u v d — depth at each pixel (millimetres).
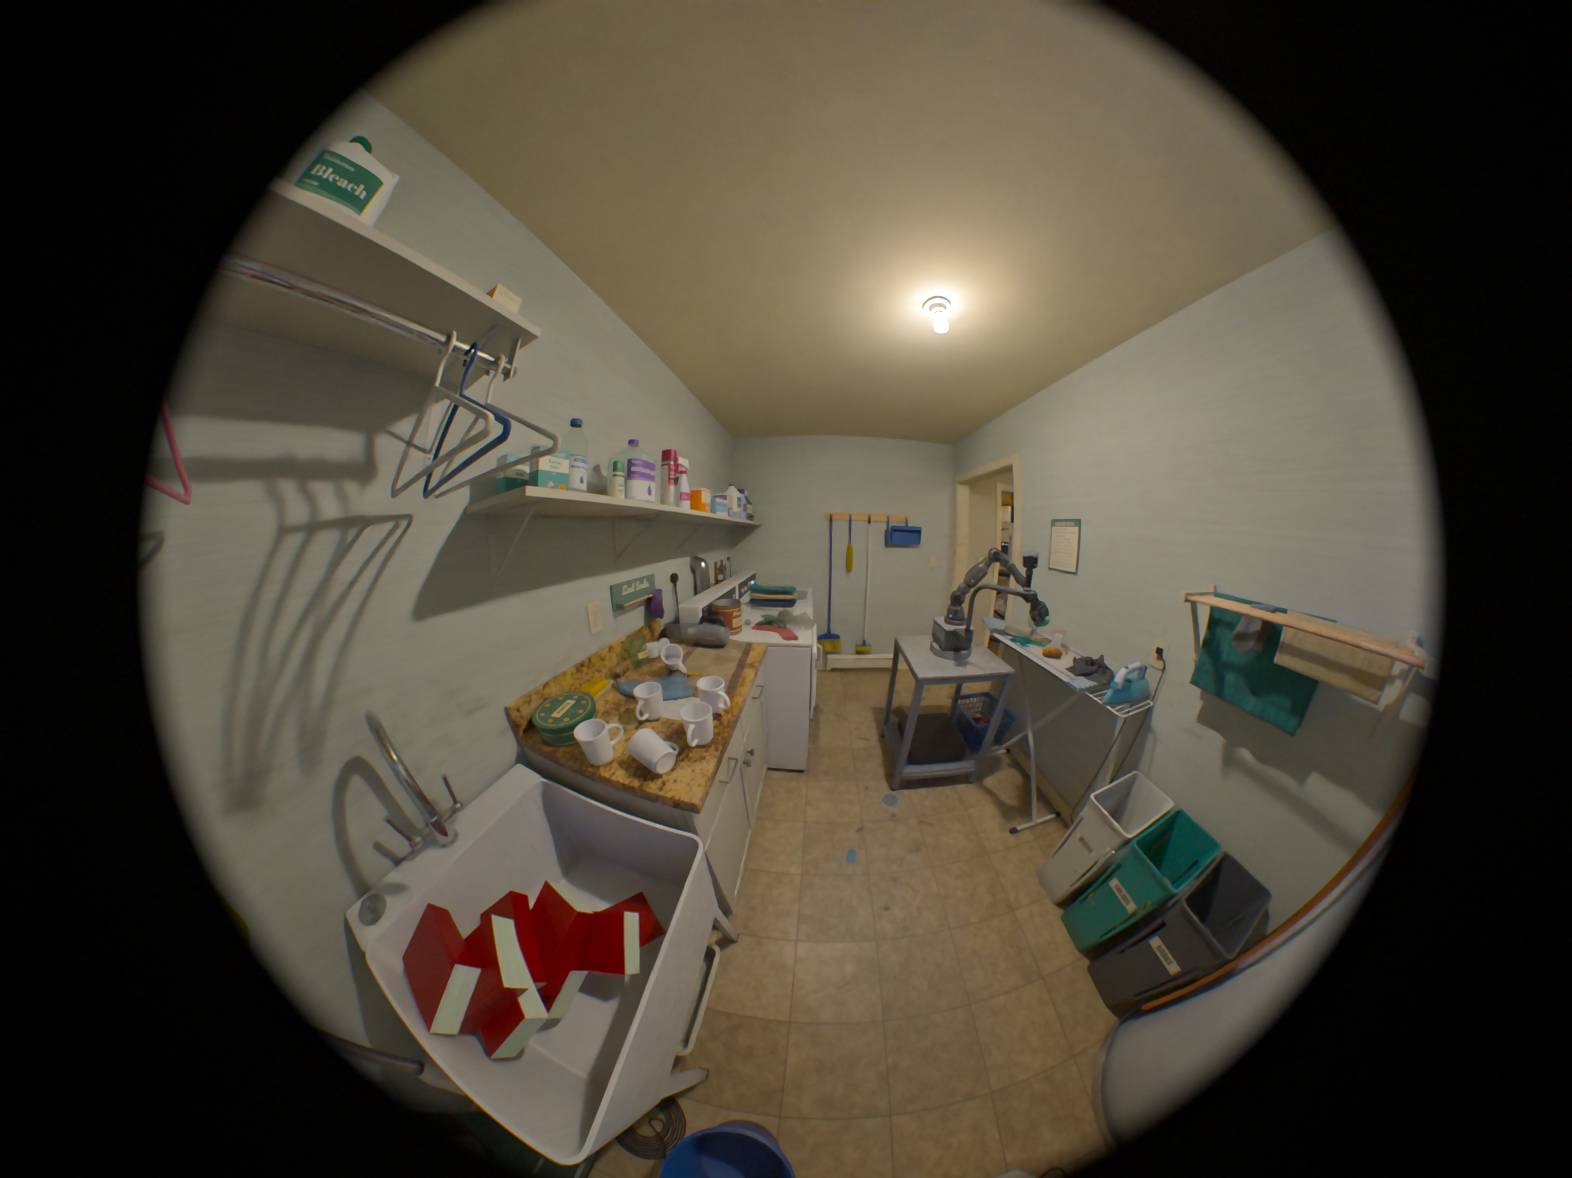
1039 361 823
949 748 1270
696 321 861
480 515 414
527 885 244
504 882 200
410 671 227
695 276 605
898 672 2743
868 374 1342
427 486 234
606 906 316
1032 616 1109
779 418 2082
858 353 1140
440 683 293
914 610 2698
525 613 570
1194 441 292
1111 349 507
